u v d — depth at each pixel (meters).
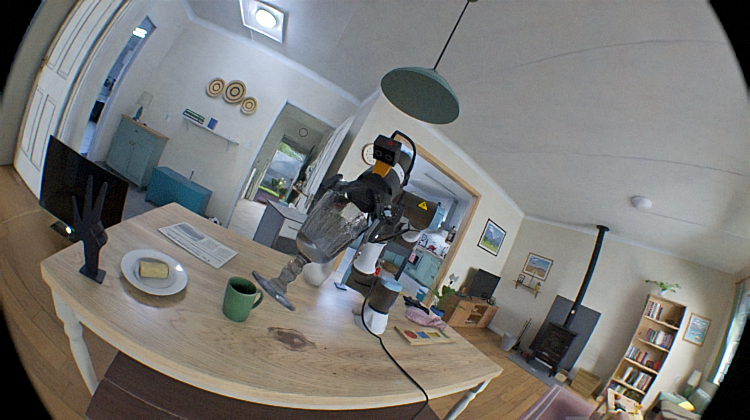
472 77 1.609
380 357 0.586
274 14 1.633
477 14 0.981
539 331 2.861
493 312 3.699
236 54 2.273
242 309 0.434
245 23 1.868
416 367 0.592
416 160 4.663
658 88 0.422
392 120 2.664
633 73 0.531
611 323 1.782
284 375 0.353
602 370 1.482
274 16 1.668
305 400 0.325
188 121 2.174
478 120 2.184
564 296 2.788
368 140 2.578
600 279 2.304
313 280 0.897
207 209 2.480
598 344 1.804
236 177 2.607
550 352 2.156
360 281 0.762
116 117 1.371
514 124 1.879
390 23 1.406
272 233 1.507
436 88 0.685
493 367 0.721
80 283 0.134
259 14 1.601
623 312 1.671
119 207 0.802
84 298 0.125
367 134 2.561
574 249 2.978
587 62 0.765
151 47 1.371
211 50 2.088
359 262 0.766
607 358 1.526
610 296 2.011
